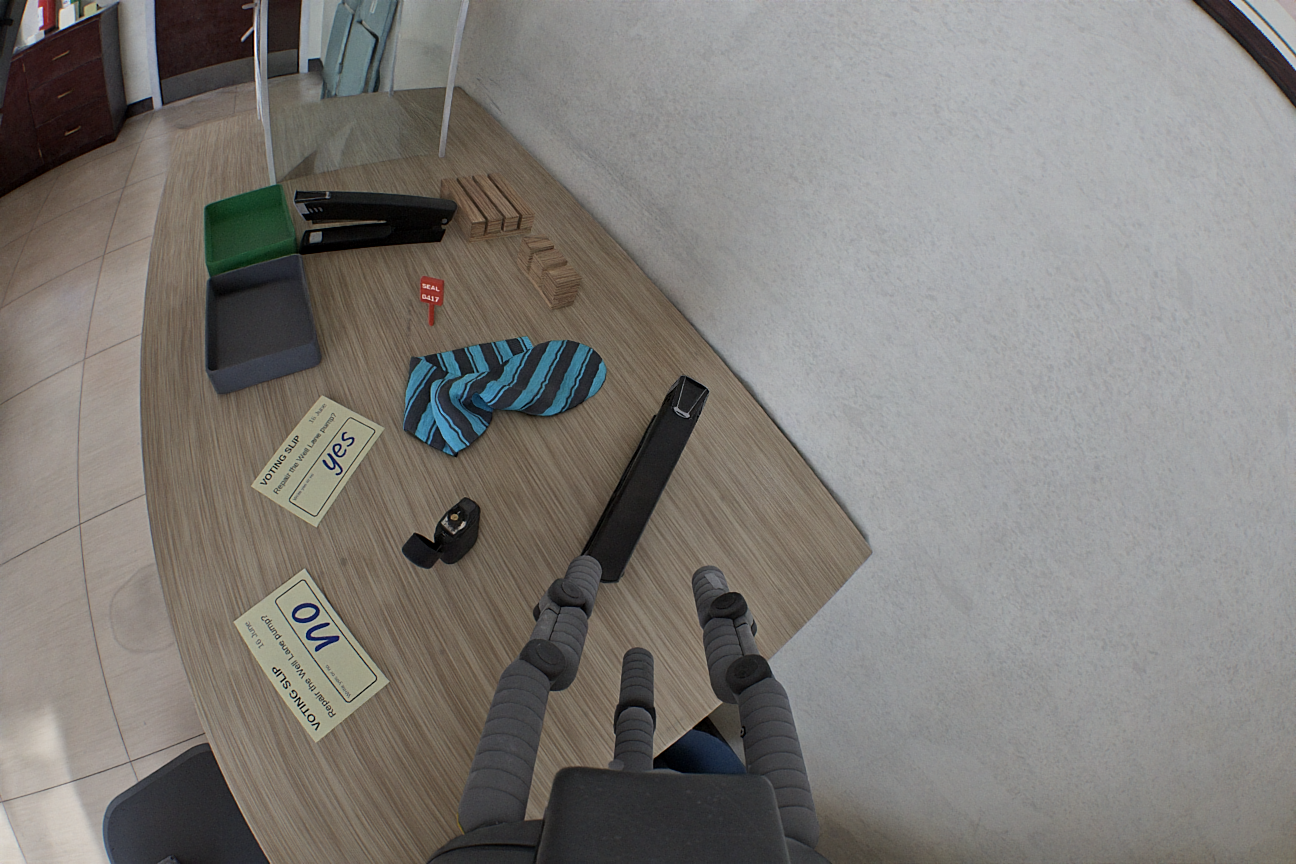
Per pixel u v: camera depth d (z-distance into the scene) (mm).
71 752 395
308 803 201
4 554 496
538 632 157
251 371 330
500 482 378
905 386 398
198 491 280
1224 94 91
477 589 324
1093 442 270
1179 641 212
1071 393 277
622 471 421
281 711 228
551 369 455
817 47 330
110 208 1171
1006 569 358
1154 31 114
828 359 455
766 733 114
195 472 286
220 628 239
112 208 1175
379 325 423
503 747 103
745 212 468
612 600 352
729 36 388
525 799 93
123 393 891
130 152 1380
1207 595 190
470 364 427
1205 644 188
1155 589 235
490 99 771
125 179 1280
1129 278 214
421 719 261
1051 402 293
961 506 384
